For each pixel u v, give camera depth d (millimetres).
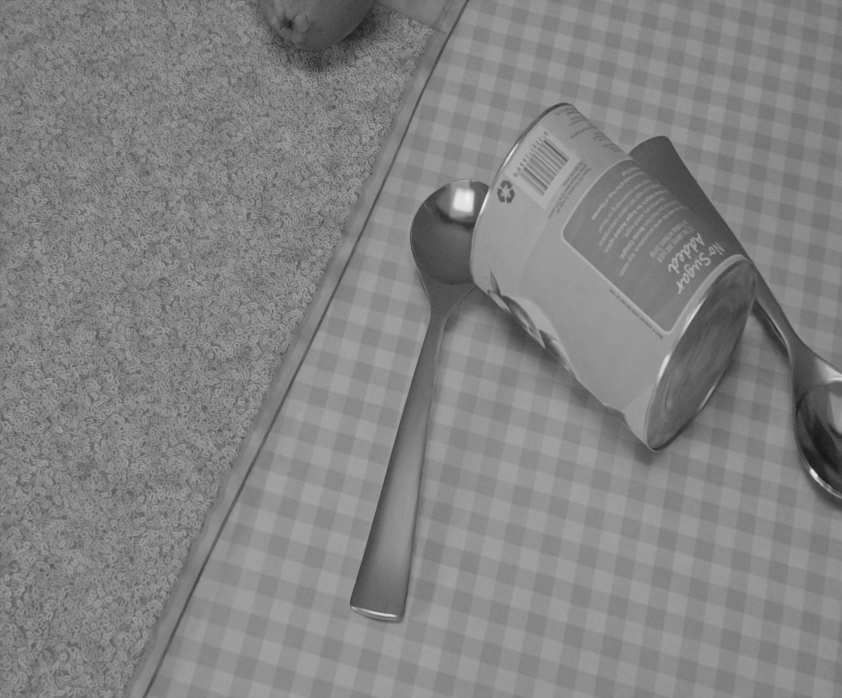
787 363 934
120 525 868
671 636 860
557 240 877
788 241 970
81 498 873
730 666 854
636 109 1007
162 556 861
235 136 979
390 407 911
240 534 874
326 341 927
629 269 863
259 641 848
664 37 1033
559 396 918
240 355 915
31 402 897
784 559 882
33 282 930
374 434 903
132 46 1005
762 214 978
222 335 920
